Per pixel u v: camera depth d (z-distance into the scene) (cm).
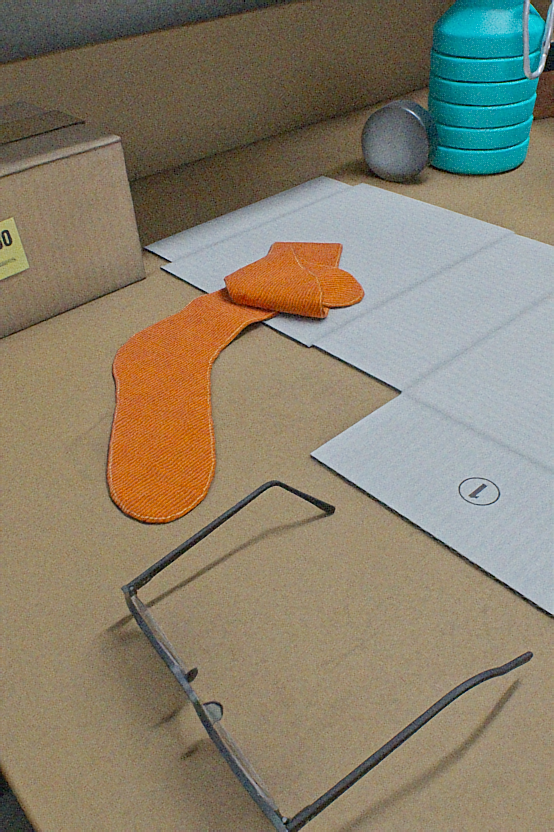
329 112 95.5
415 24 98.4
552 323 53.3
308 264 61.6
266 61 85.9
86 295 59.6
